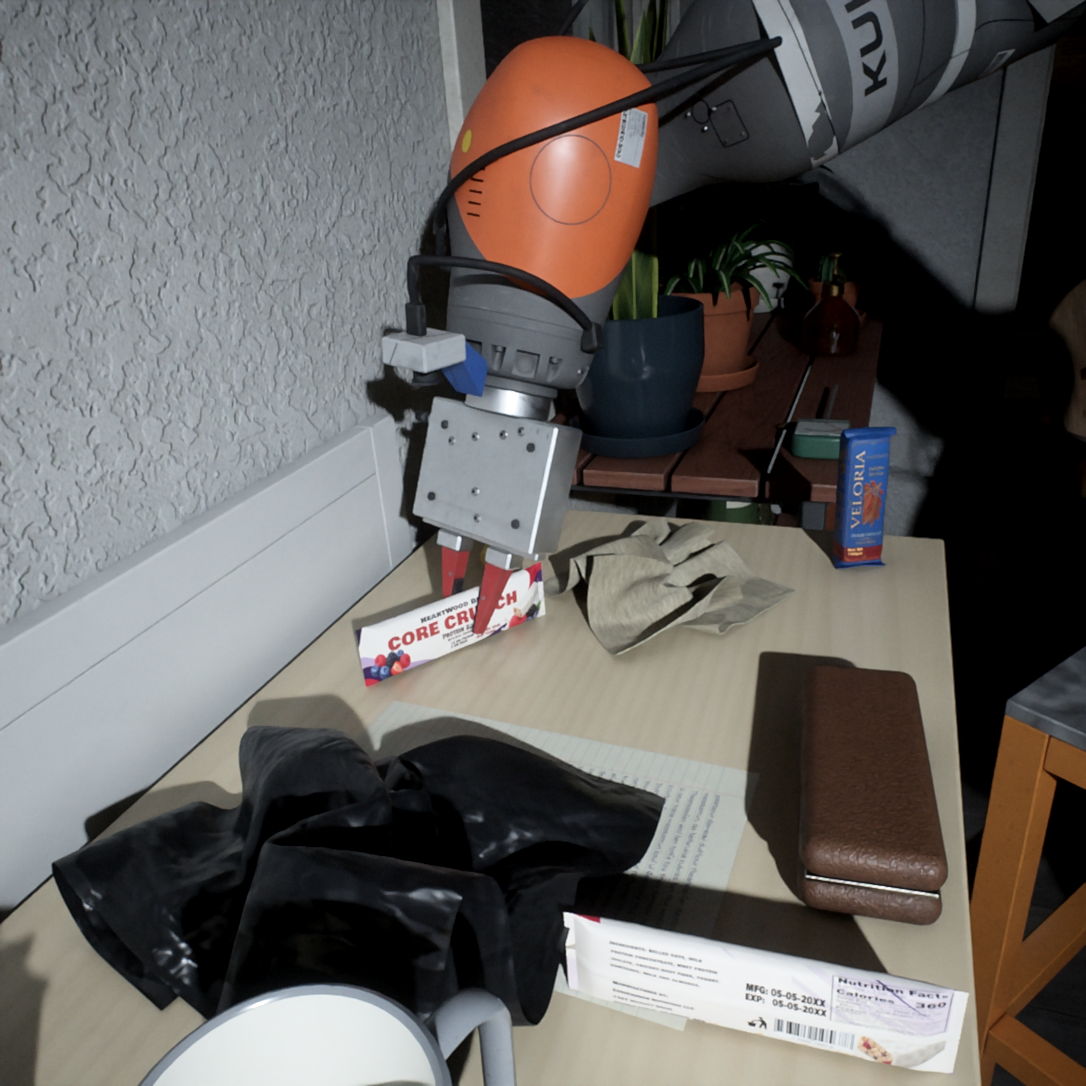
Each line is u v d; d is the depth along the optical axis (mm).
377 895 323
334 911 327
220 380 599
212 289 584
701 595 667
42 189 462
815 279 1473
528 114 515
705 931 406
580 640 645
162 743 554
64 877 426
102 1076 362
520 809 454
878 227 1739
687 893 427
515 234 535
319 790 420
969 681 1833
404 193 797
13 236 450
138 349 531
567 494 601
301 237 666
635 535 702
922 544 749
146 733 541
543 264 540
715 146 604
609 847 440
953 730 525
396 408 818
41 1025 386
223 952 399
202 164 565
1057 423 1770
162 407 553
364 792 405
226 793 517
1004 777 815
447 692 596
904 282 1763
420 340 520
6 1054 374
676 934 354
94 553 514
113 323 512
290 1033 255
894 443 1896
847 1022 335
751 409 1091
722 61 520
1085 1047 1116
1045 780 798
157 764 552
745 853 448
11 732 454
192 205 561
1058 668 828
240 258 606
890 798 420
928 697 555
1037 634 1864
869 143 1687
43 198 463
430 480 634
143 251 528
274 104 624
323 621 707
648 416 946
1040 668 1745
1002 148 1603
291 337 665
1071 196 6870
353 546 738
